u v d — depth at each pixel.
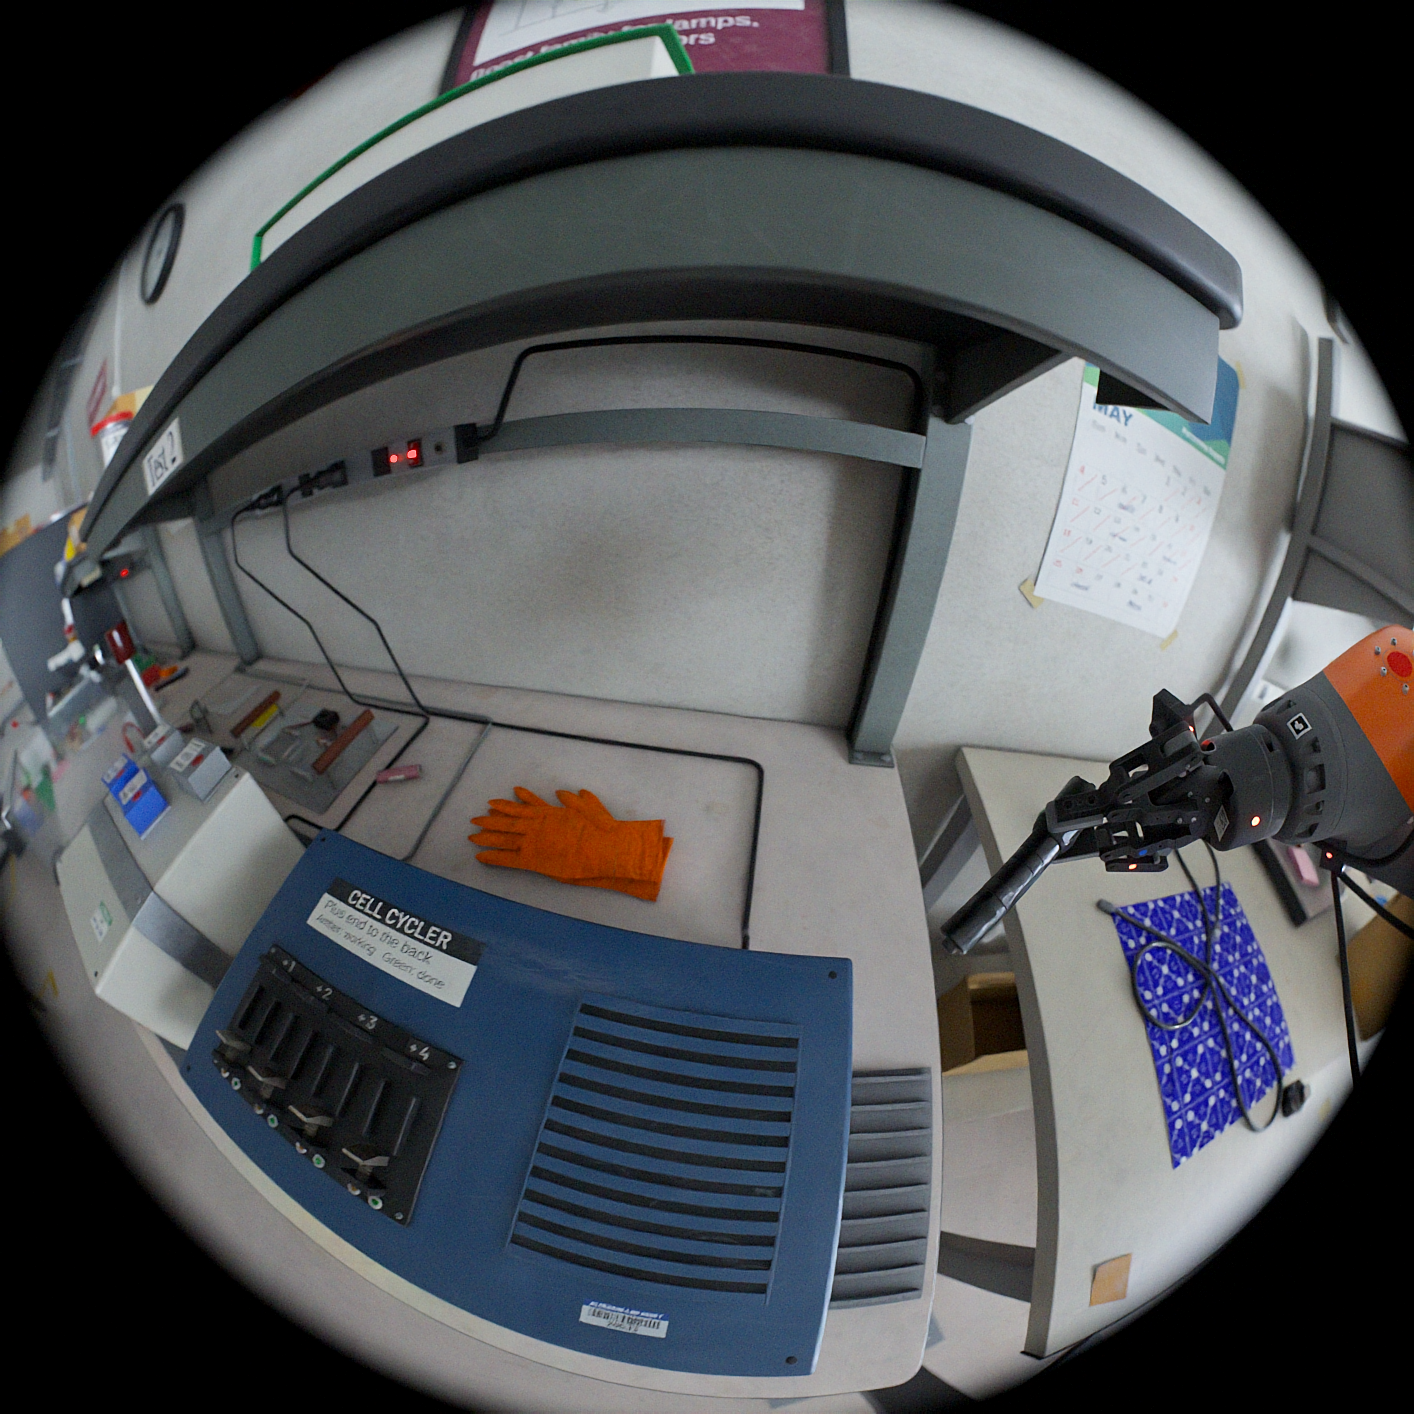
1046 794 0.500
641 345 0.362
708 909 0.383
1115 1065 0.199
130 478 0.128
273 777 0.444
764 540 0.480
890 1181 0.173
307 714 0.568
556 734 0.566
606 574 0.533
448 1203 0.099
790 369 0.361
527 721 0.594
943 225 0.066
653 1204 0.123
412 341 0.235
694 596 0.535
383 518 0.513
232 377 0.100
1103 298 0.062
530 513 0.494
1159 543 0.355
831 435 0.345
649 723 0.602
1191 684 0.448
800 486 0.437
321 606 0.629
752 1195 0.129
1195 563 0.347
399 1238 0.069
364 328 0.100
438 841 0.416
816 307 0.239
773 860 0.431
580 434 0.374
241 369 0.098
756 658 0.574
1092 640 0.462
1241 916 0.265
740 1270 0.090
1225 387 0.187
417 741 0.544
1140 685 0.477
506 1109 0.157
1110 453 0.318
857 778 0.529
